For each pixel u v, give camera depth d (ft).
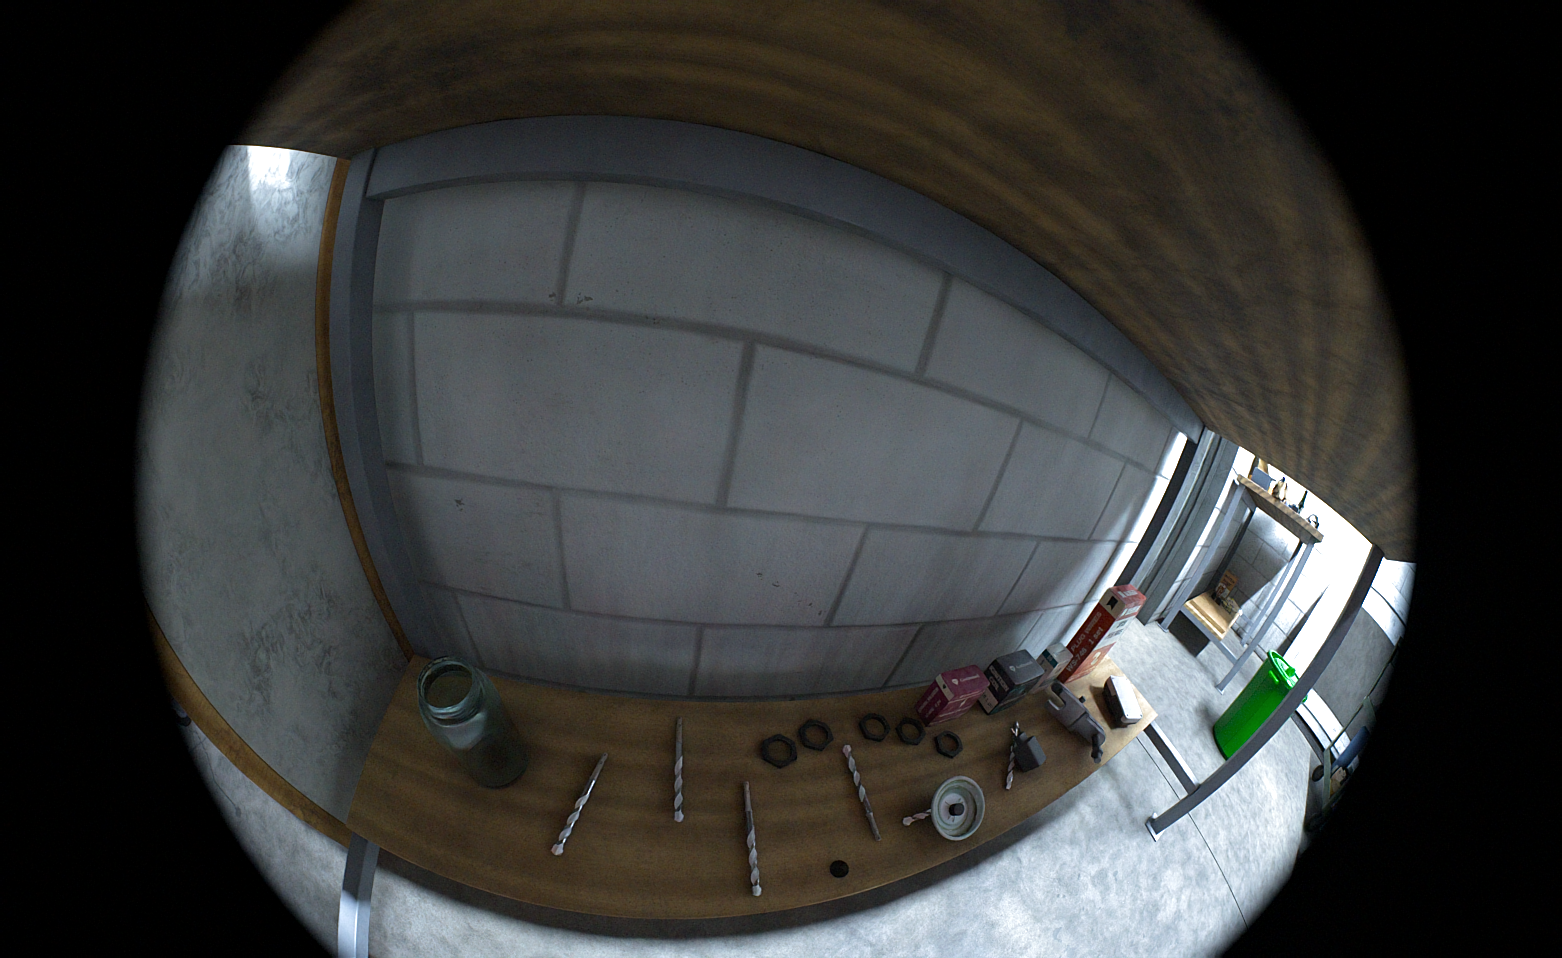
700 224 0.997
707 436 1.327
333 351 0.618
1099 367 1.509
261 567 0.420
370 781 0.572
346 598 0.921
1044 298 1.041
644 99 0.542
